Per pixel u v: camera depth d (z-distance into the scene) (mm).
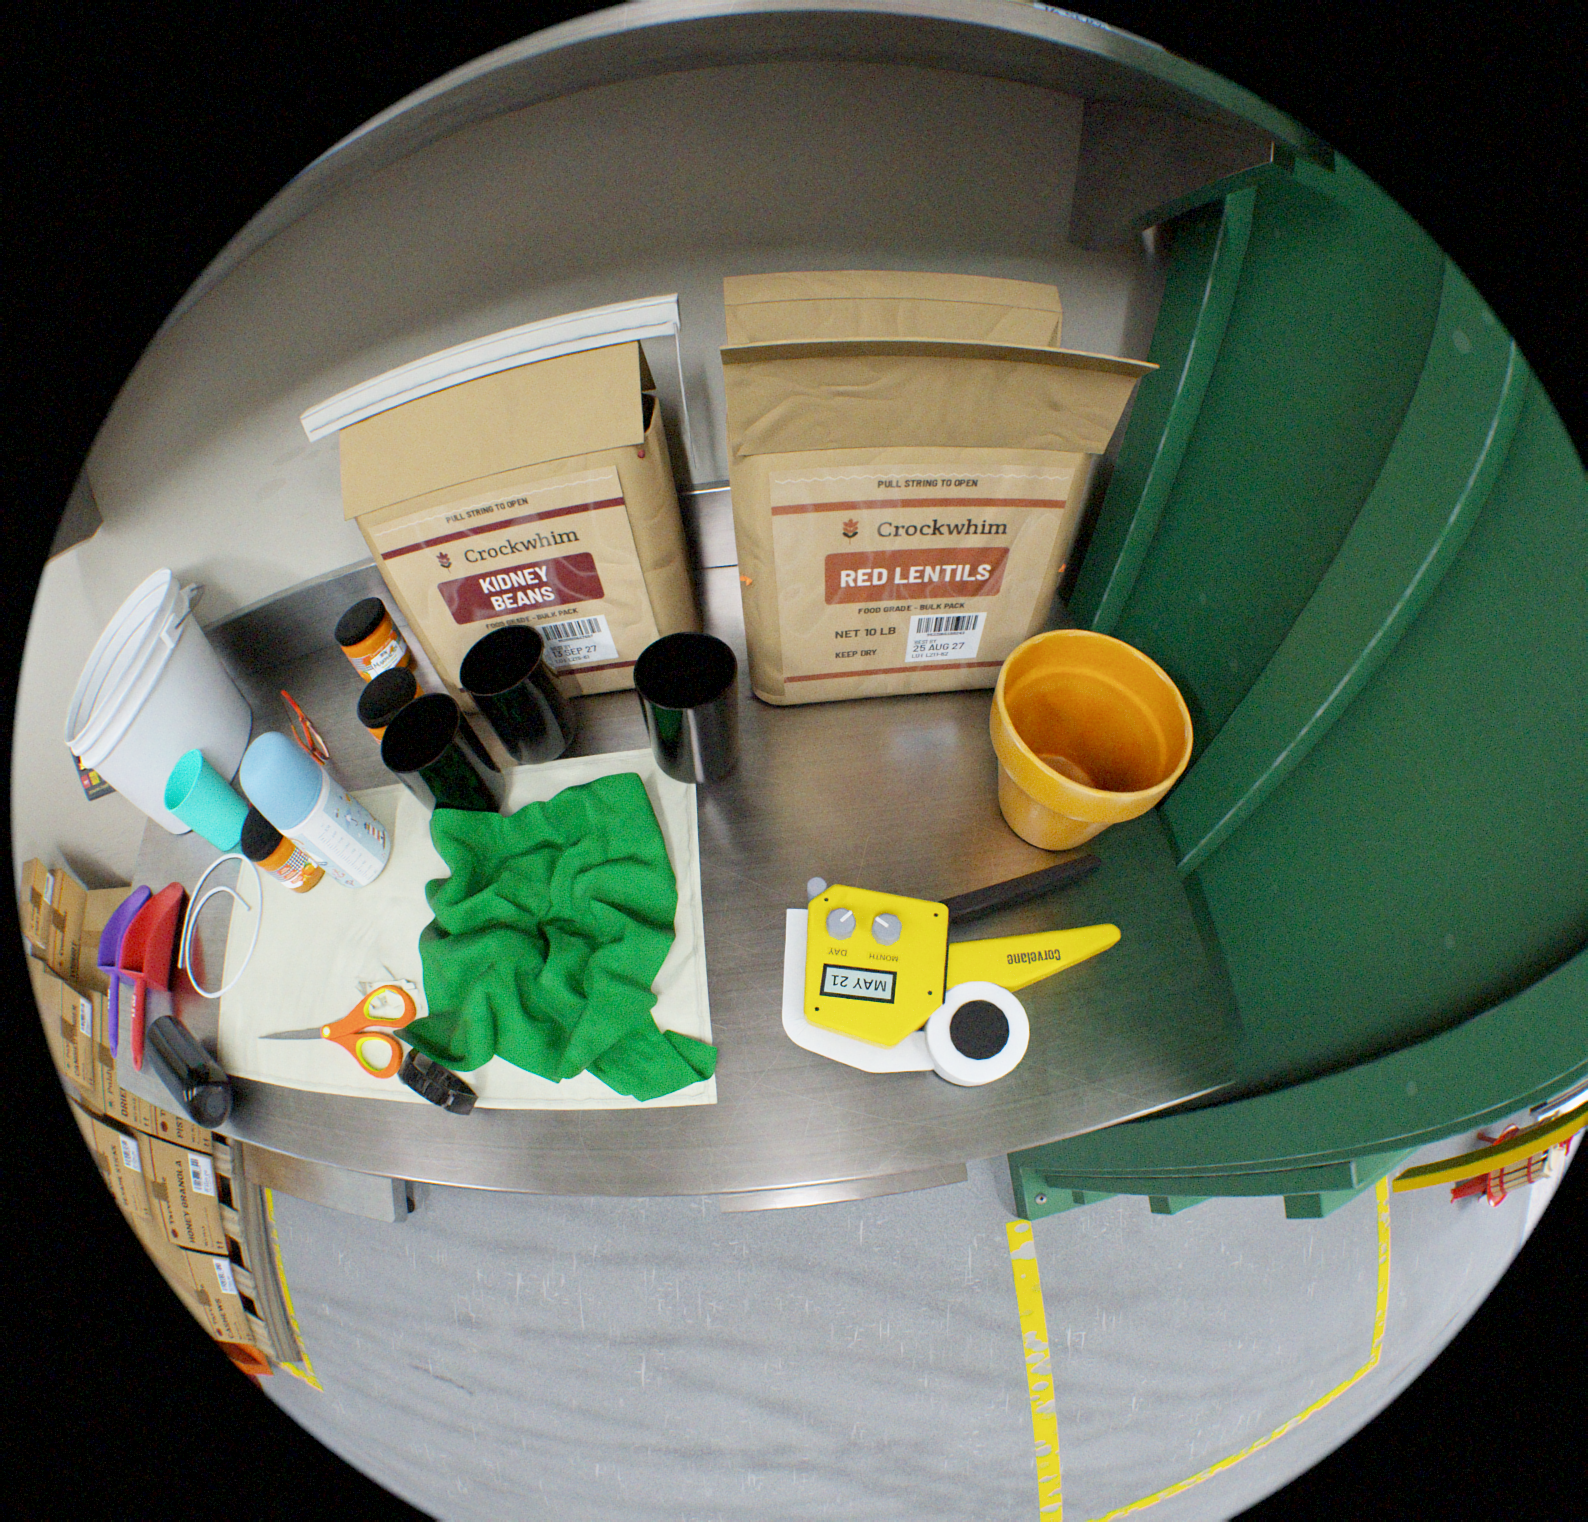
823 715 566
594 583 464
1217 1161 460
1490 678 209
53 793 613
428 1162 366
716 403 522
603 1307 957
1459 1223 826
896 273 351
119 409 197
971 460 375
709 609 633
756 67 229
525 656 506
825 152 316
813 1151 391
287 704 585
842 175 337
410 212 264
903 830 511
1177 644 545
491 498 378
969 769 539
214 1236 692
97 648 361
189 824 427
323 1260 888
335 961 439
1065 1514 630
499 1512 545
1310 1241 950
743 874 491
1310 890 396
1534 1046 148
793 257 404
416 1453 607
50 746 511
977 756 546
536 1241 1018
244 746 550
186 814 415
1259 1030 456
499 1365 844
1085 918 473
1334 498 307
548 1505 613
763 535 413
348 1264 902
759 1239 1055
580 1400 827
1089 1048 423
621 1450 763
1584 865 139
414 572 413
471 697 448
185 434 319
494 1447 701
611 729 558
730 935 467
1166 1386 817
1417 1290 753
